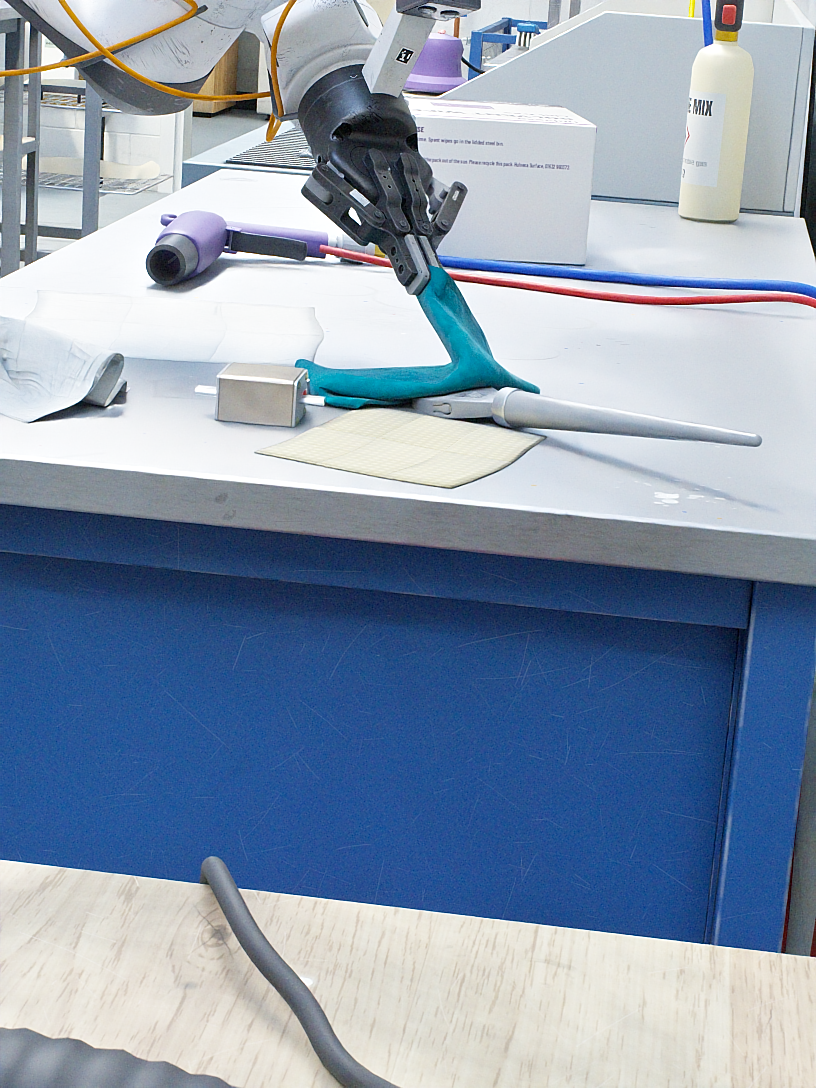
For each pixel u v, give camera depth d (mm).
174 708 1404
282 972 671
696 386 1627
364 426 1427
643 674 1359
